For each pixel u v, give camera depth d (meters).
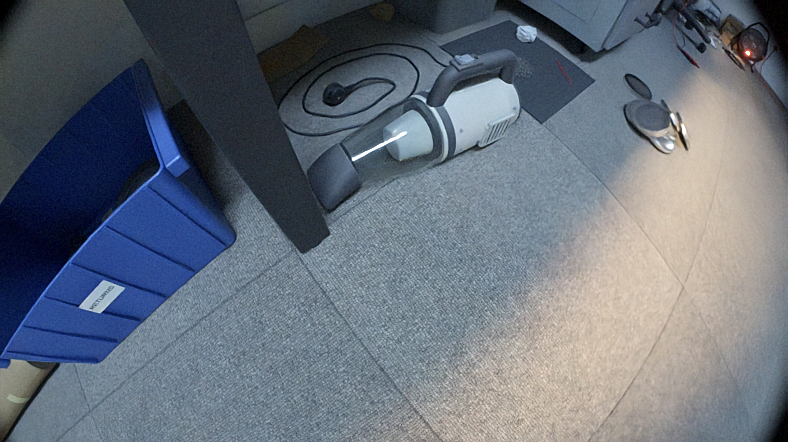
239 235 0.427
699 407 0.300
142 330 0.370
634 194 0.454
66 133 0.291
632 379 0.337
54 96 0.312
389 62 0.565
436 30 0.598
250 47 0.140
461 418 0.336
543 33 0.638
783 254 0.397
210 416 0.331
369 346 0.371
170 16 0.095
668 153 0.485
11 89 0.224
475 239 0.423
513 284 0.399
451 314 0.385
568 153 0.483
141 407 0.325
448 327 0.379
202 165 0.477
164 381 0.344
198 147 0.493
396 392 0.350
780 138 0.621
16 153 0.300
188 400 0.337
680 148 0.508
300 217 0.324
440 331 0.378
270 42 0.590
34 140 0.324
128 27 0.346
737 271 0.389
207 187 0.435
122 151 0.402
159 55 0.106
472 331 0.377
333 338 0.375
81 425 0.297
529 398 0.341
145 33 0.093
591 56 0.614
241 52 0.138
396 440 0.327
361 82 0.513
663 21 0.833
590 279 0.398
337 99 0.499
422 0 0.553
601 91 0.558
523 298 0.391
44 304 0.195
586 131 0.506
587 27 0.500
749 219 0.439
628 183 0.463
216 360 0.360
